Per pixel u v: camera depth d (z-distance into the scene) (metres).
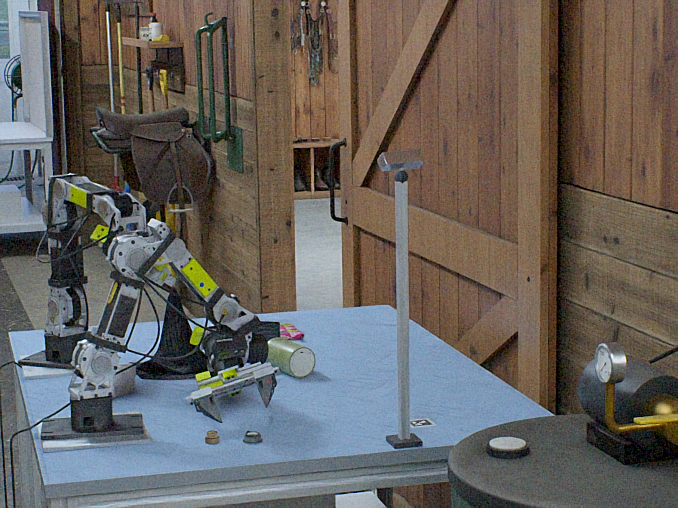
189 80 7.748
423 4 4.153
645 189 3.155
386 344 3.904
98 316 8.130
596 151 3.361
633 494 2.475
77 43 10.179
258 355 3.266
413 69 4.267
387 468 3.011
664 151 3.067
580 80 3.416
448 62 4.056
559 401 3.642
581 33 3.393
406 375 3.011
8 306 8.439
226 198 7.089
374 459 2.989
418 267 4.398
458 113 4.010
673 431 2.530
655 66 3.079
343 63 4.900
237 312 3.215
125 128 7.241
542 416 3.218
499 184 3.774
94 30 10.217
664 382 2.602
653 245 3.138
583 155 3.426
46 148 9.925
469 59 3.910
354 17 4.815
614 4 3.231
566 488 2.513
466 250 3.961
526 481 2.553
